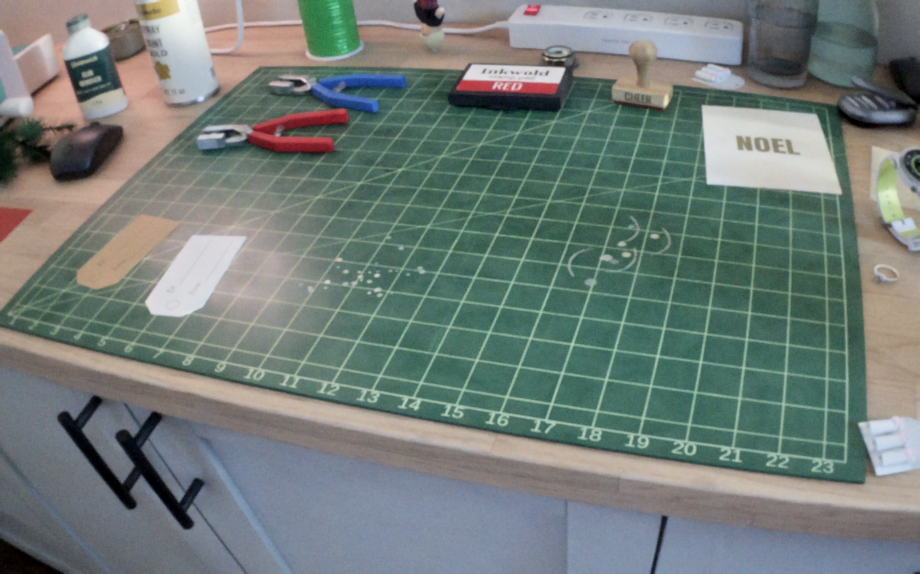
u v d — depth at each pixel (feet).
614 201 1.937
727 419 1.388
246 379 1.572
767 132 2.148
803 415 1.373
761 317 1.581
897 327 1.529
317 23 2.707
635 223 1.861
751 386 1.442
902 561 1.444
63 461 2.494
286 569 2.440
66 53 2.473
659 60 2.585
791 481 1.277
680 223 1.848
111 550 3.148
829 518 1.260
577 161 2.093
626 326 1.598
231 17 3.263
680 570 1.686
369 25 3.058
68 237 2.072
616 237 1.826
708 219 1.852
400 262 1.822
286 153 2.269
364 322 1.675
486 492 1.659
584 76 2.518
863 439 1.311
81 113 2.754
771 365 1.477
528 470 1.399
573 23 2.602
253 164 2.240
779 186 1.935
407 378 1.540
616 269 1.738
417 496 1.814
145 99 2.753
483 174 2.080
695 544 1.586
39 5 3.459
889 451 1.283
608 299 1.665
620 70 2.538
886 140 2.111
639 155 2.095
